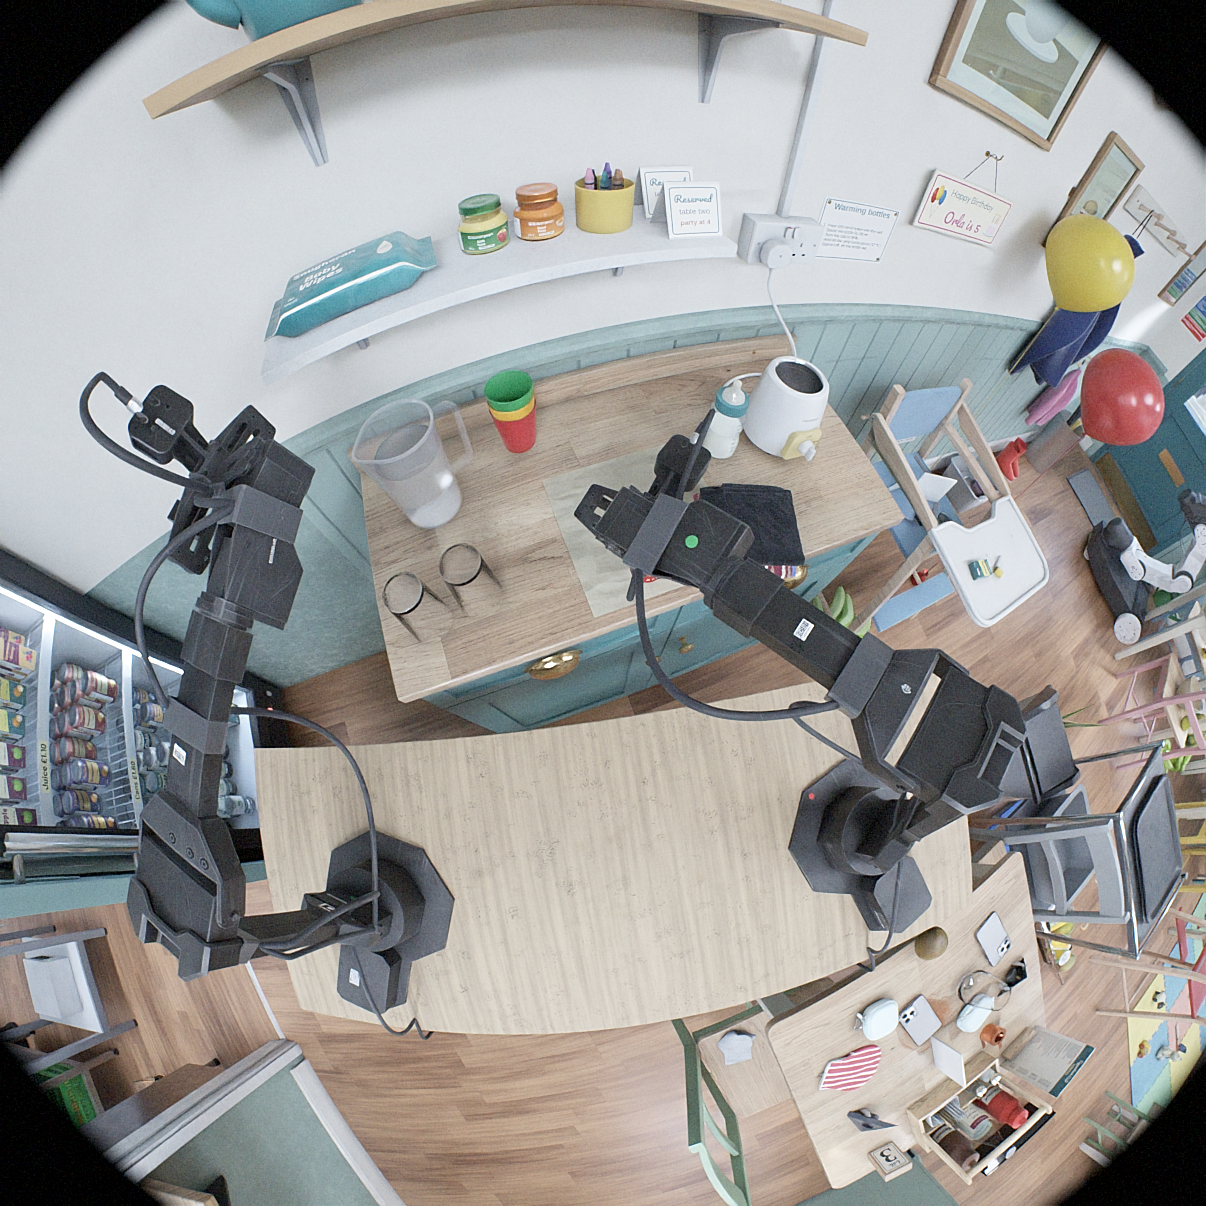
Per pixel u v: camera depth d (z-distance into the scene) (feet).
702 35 0.810
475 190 1.357
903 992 1.939
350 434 2.307
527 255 1.426
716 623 3.422
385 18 0.375
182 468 1.821
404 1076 3.282
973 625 5.425
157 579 2.372
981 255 2.180
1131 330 3.461
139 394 1.279
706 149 1.404
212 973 3.435
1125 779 4.402
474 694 2.684
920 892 1.650
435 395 2.321
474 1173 2.643
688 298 2.335
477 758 2.066
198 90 0.307
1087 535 6.126
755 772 2.057
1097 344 2.676
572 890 1.865
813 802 1.974
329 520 2.919
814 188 1.670
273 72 0.417
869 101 1.086
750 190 1.667
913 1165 2.101
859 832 1.700
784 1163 2.692
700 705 0.982
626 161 1.414
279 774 1.978
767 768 2.063
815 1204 2.155
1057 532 6.084
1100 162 1.003
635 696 5.112
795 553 2.262
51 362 0.785
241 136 0.653
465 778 2.032
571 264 1.407
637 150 1.365
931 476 3.538
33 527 1.257
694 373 2.878
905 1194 1.714
